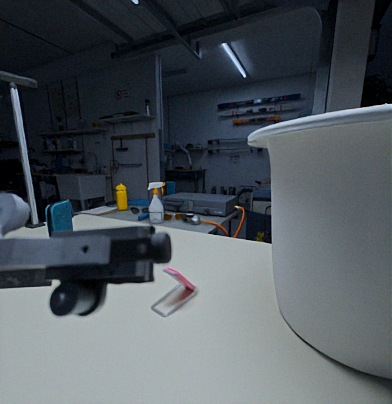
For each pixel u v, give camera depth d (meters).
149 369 0.301
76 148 3.590
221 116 4.905
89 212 1.431
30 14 2.436
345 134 0.229
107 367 0.304
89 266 0.085
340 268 0.267
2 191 4.179
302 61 3.565
